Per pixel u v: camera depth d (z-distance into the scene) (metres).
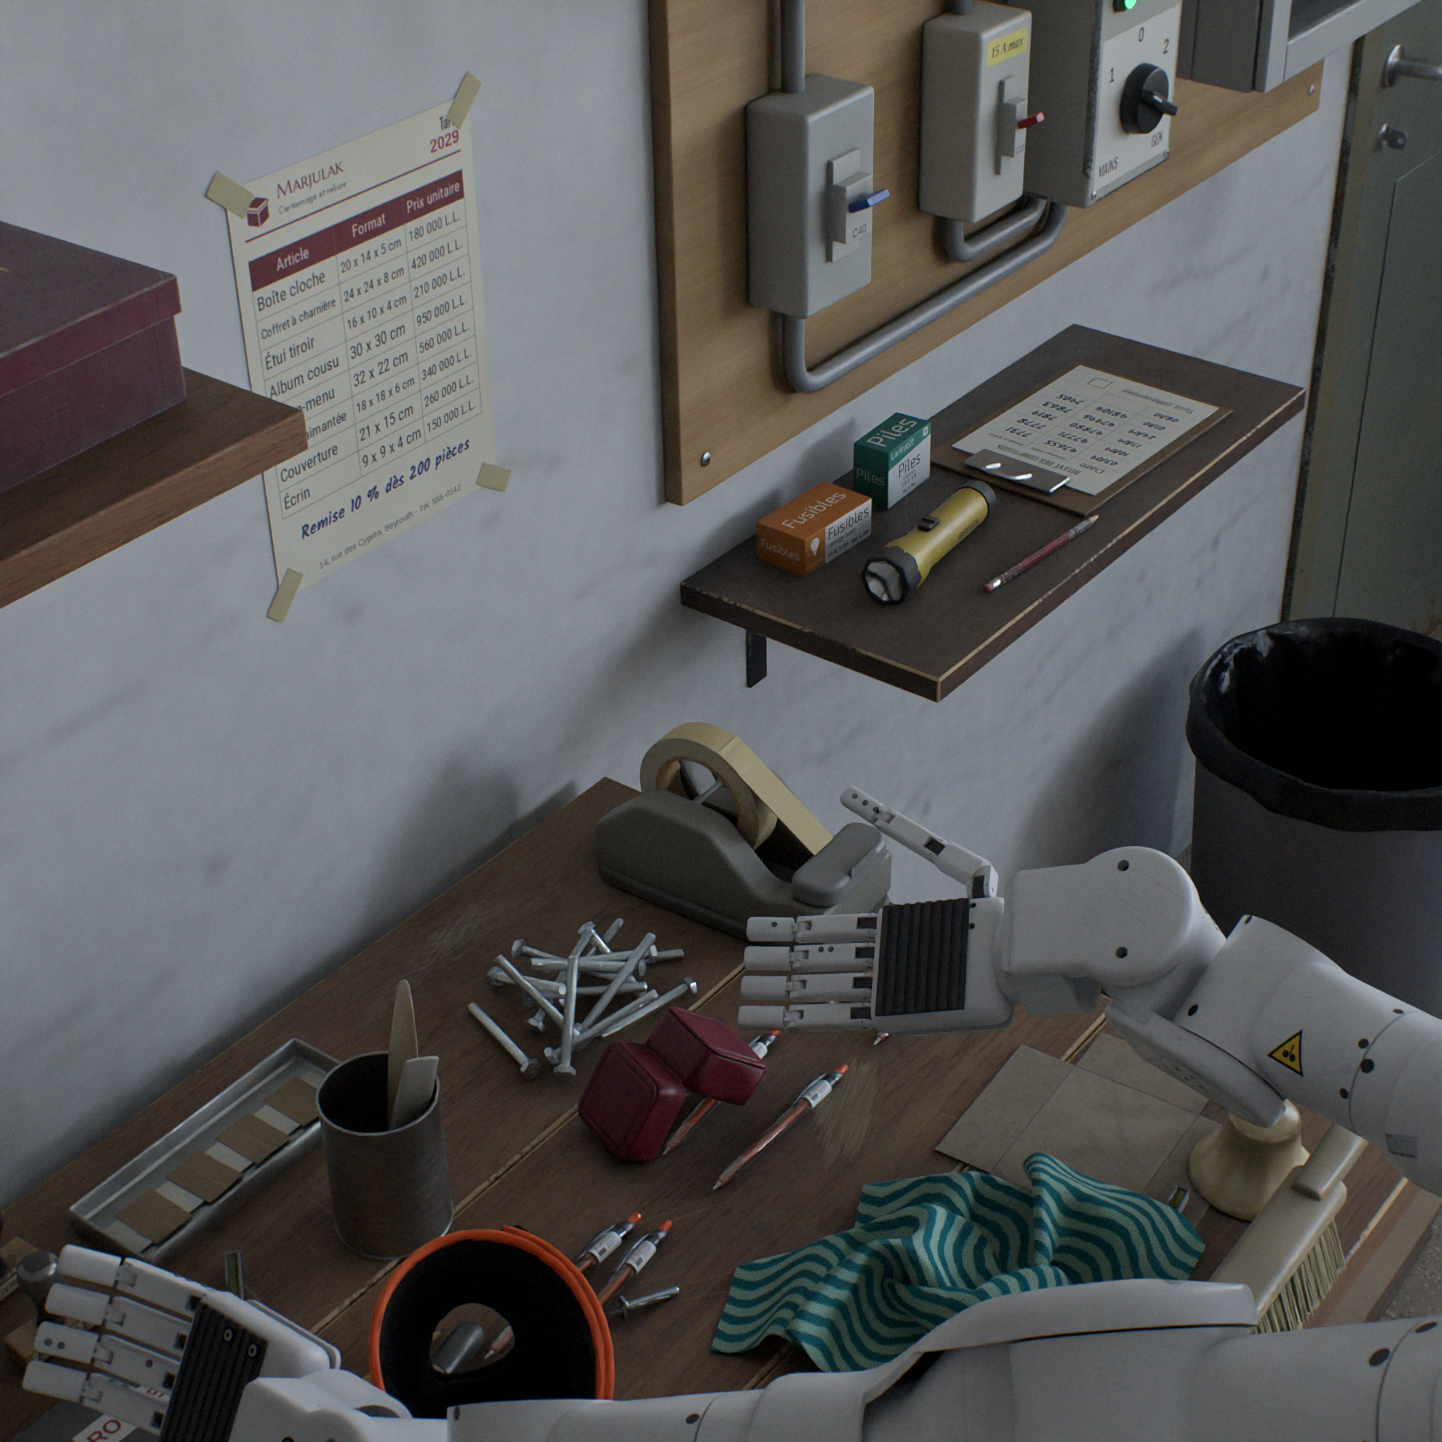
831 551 1.938
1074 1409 0.817
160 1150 1.524
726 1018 1.640
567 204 1.649
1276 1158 1.464
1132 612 2.677
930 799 2.420
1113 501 2.020
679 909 1.731
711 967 1.686
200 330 1.415
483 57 1.532
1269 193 2.600
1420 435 3.289
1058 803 2.687
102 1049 1.553
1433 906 2.635
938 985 1.433
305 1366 1.107
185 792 1.537
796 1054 1.608
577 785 1.898
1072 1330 0.820
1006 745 2.524
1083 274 2.308
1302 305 2.781
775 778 1.699
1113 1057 1.598
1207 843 2.711
